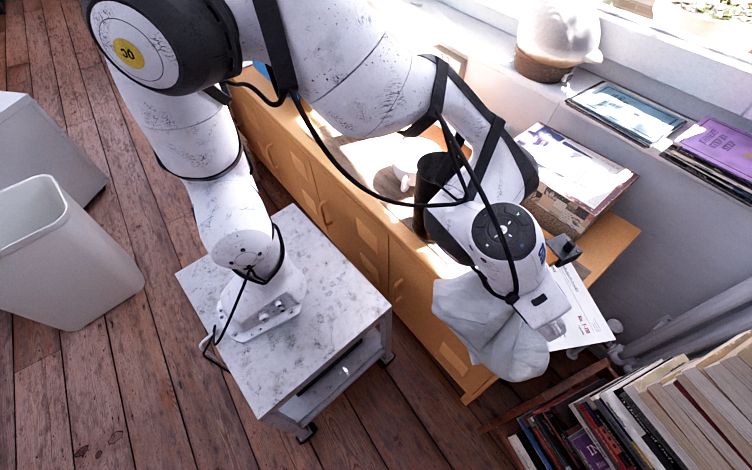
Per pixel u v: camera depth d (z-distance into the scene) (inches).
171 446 42.97
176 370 48.59
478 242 15.10
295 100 12.21
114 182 72.24
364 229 39.11
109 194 70.12
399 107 13.32
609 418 22.03
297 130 42.84
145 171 74.12
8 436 44.02
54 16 126.88
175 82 11.24
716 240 29.32
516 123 41.16
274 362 29.31
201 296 33.27
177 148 16.57
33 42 113.92
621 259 38.06
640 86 32.90
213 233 19.50
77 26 120.97
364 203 35.19
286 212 39.59
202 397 46.36
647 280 36.63
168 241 62.51
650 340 34.80
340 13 11.17
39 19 125.48
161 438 43.52
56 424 44.75
